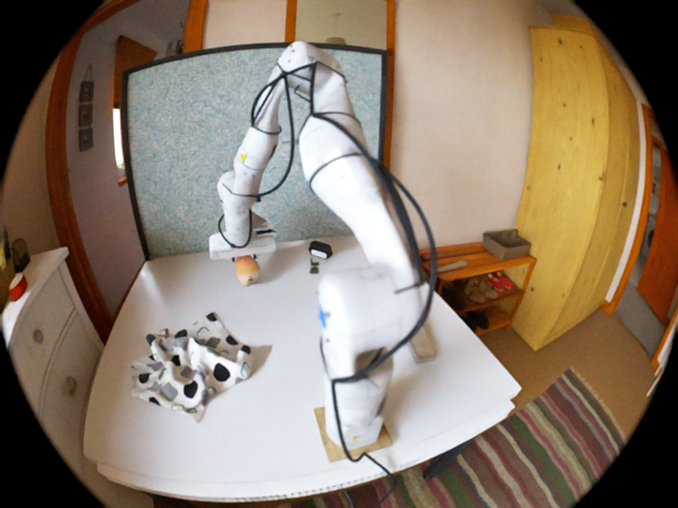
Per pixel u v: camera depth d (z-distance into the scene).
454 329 0.682
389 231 0.301
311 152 0.332
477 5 0.850
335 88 0.401
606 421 0.723
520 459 0.792
